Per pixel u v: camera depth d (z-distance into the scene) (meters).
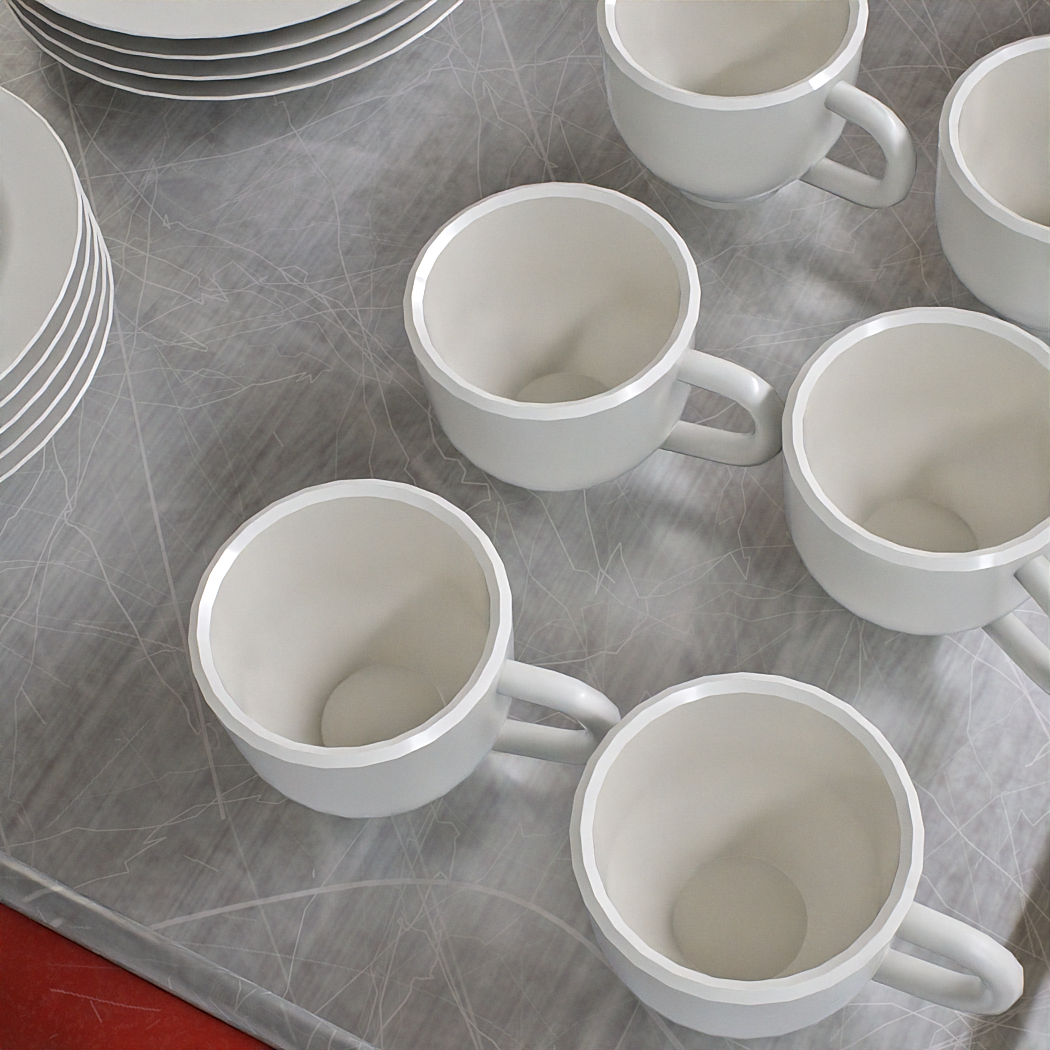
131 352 0.465
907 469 0.417
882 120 0.422
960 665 0.405
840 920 0.365
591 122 0.491
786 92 0.420
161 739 0.411
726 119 0.423
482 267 0.423
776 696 0.348
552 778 0.399
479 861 0.391
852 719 0.343
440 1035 0.374
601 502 0.433
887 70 0.492
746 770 0.373
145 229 0.485
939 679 0.404
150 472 0.447
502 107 0.496
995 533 0.409
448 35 0.511
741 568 0.421
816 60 0.465
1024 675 0.403
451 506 0.373
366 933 0.385
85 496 0.445
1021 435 0.400
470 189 0.483
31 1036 0.384
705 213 0.473
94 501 0.444
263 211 0.484
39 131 0.446
